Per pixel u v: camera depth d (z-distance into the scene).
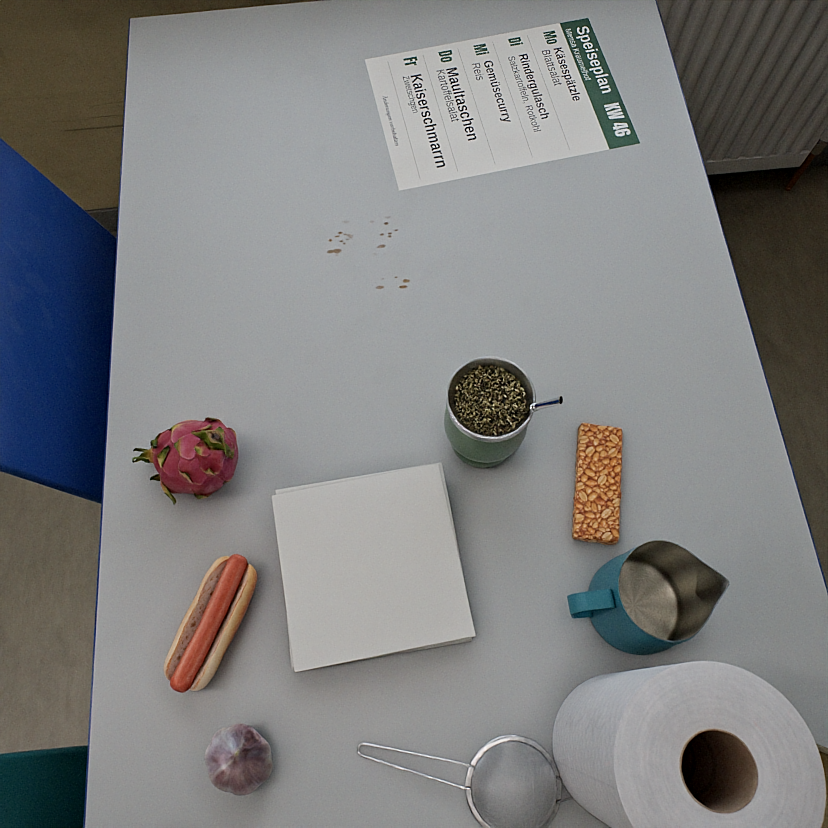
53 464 0.792
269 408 0.783
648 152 0.884
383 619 0.675
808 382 1.568
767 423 0.760
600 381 0.782
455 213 0.862
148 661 0.696
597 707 0.530
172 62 0.957
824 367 1.579
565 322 0.808
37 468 0.767
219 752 0.630
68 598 1.455
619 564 0.616
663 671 0.463
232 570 0.683
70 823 0.751
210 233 0.863
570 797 0.643
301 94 0.932
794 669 0.676
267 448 0.767
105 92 1.377
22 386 0.771
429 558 0.693
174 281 0.841
